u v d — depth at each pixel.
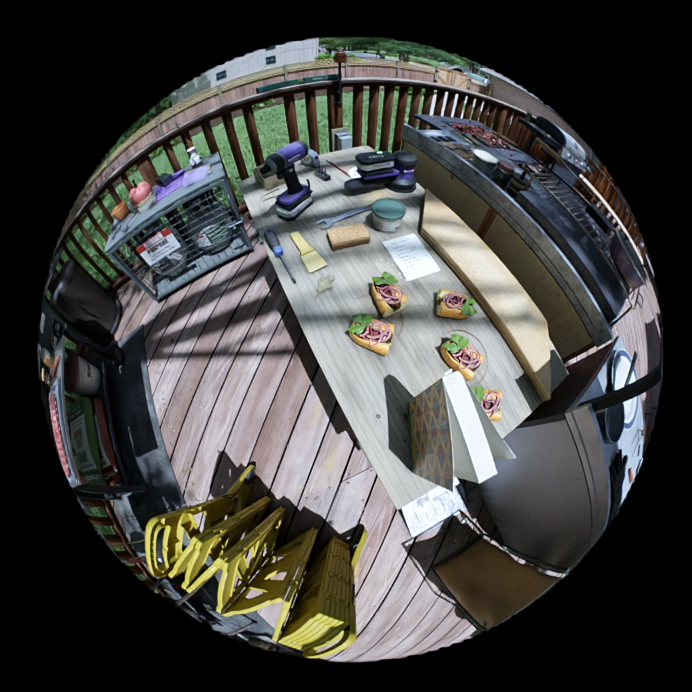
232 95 4.072
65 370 0.844
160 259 1.300
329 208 0.743
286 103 1.112
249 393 1.315
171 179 1.036
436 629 0.745
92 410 0.909
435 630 0.741
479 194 0.695
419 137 0.757
